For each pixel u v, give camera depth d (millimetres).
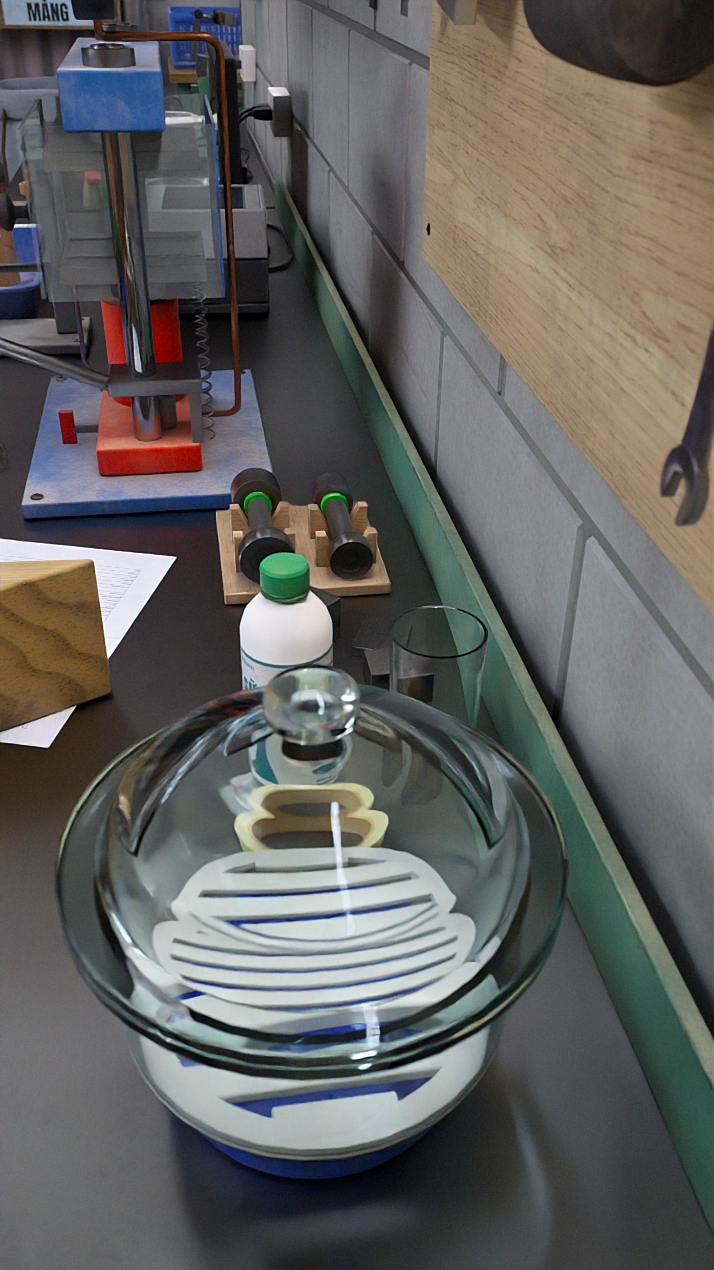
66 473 1164
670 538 505
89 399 1347
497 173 735
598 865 619
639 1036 577
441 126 878
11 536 1080
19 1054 585
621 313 543
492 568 892
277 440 1291
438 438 1069
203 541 1075
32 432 1304
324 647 717
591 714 682
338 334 1517
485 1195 522
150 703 849
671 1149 543
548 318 653
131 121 980
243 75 2873
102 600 977
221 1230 507
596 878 624
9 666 791
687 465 393
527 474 778
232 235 1103
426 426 1108
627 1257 499
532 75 652
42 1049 587
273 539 954
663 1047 546
